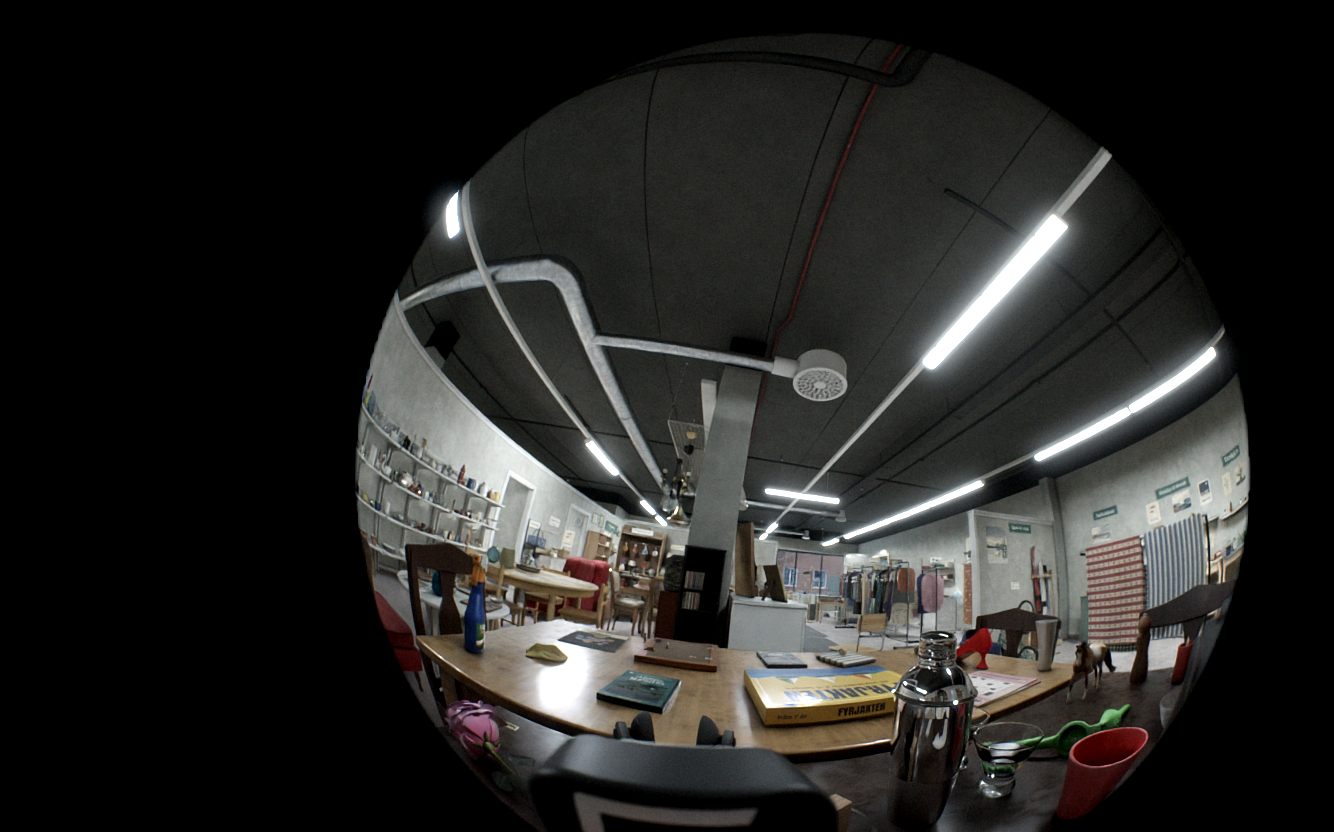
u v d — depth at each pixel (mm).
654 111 891
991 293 1547
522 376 3609
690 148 1253
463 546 2711
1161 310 1471
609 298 2500
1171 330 1582
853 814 219
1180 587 935
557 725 284
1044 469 4865
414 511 1794
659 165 1340
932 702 232
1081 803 76
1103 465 3821
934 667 263
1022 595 3844
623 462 6971
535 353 3158
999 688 587
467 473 2931
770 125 1138
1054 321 2269
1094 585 1718
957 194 1353
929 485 6914
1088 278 1682
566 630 802
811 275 2326
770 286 2457
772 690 558
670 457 6452
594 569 4221
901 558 8591
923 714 231
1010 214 1464
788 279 2379
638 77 491
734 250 2109
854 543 13593
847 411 4321
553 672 452
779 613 2134
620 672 589
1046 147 785
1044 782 184
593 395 4196
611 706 404
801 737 422
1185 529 1003
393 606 706
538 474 4992
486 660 343
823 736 429
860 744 399
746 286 2462
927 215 1673
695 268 2265
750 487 8043
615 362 3470
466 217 678
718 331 3007
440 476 2202
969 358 3030
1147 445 2964
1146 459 2976
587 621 2396
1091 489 4021
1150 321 1689
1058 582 4119
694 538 2324
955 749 209
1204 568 738
